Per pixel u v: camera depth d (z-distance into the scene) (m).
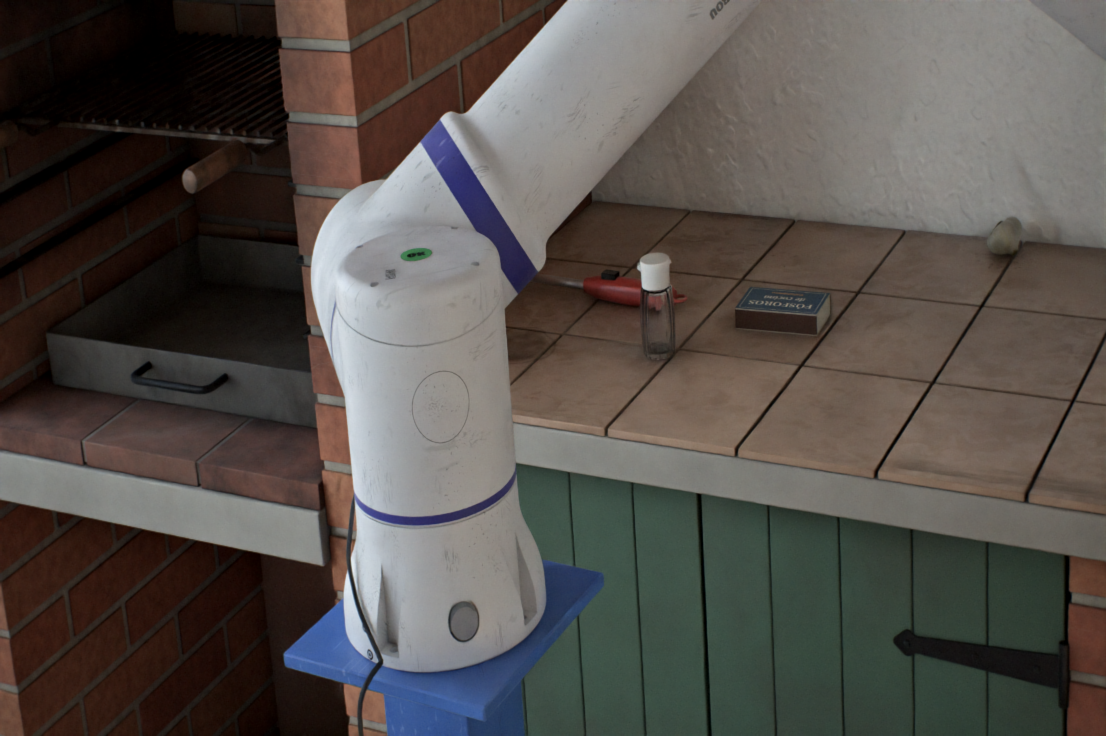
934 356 2.353
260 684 3.508
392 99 2.429
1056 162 2.599
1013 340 2.370
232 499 2.599
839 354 2.384
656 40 1.908
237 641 3.436
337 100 2.359
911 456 2.136
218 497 2.610
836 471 2.139
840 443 2.179
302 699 3.528
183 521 2.653
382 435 1.757
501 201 1.895
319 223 2.423
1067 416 2.184
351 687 2.609
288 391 2.678
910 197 2.711
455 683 1.770
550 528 2.386
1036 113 2.594
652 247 2.762
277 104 2.715
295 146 2.409
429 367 1.730
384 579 1.802
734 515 2.255
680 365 2.400
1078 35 1.924
